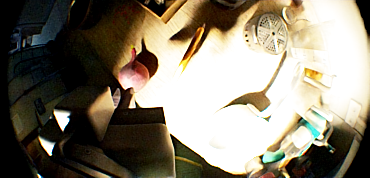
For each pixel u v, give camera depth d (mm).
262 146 270
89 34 254
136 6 241
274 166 402
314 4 148
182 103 308
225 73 287
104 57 274
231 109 285
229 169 399
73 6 157
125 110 77
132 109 80
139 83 231
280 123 336
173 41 267
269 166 394
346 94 122
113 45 266
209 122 300
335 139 186
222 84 294
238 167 398
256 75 287
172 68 284
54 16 862
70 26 167
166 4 239
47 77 716
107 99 61
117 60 277
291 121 337
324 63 121
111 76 1193
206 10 247
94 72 1179
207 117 319
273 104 202
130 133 55
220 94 301
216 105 310
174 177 60
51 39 989
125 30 257
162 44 269
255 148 291
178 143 809
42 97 617
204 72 286
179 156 692
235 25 255
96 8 186
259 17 187
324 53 114
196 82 293
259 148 277
